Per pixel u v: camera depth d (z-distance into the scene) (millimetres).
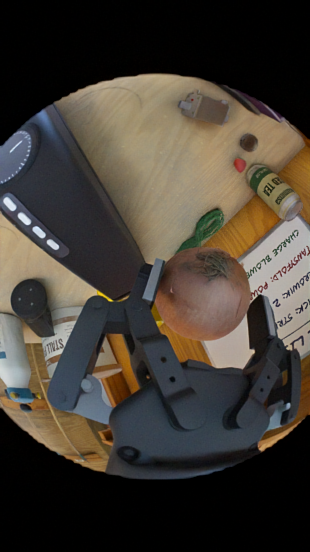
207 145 239
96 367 398
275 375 77
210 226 420
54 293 403
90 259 209
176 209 344
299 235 311
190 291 118
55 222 147
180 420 55
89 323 81
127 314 90
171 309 126
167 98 150
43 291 320
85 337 76
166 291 128
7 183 88
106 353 461
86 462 658
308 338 280
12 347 332
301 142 236
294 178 308
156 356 74
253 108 142
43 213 134
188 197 328
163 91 136
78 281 406
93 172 197
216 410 66
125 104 145
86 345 74
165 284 130
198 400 62
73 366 66
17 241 244
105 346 478
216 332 123
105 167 220
